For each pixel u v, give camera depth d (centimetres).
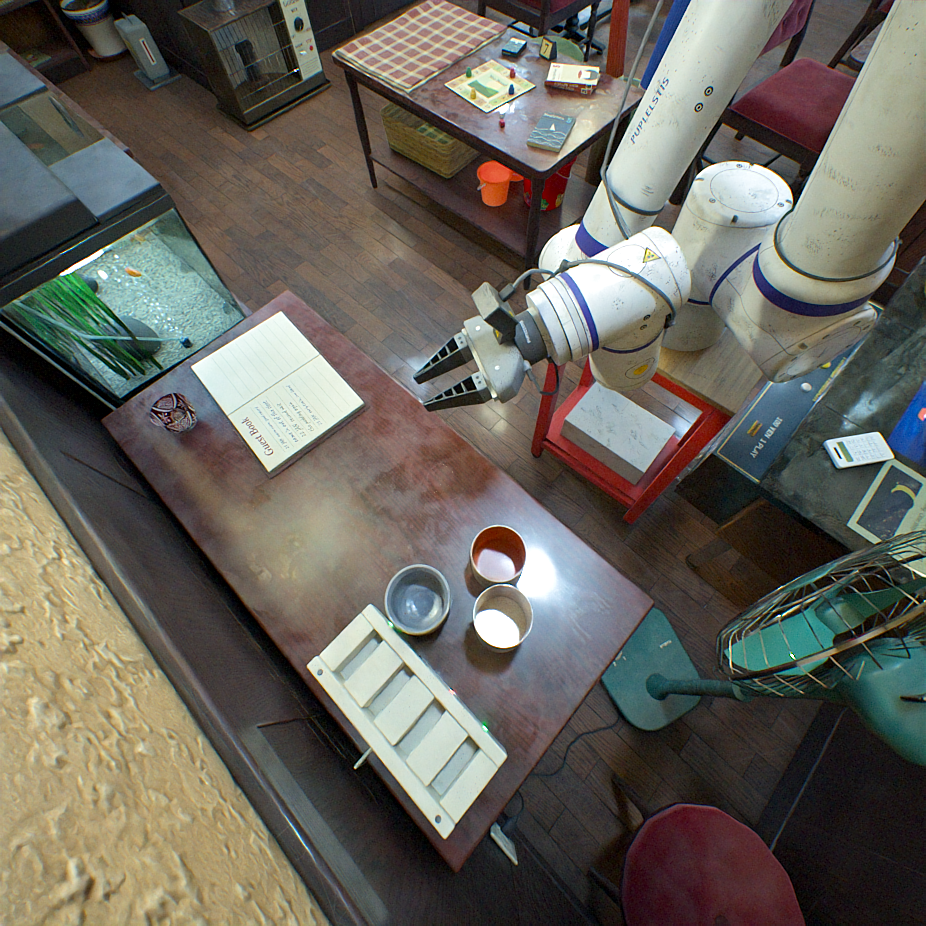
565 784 126.1
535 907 80.3
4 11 252.8
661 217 220.9
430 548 74.1
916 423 104.6
